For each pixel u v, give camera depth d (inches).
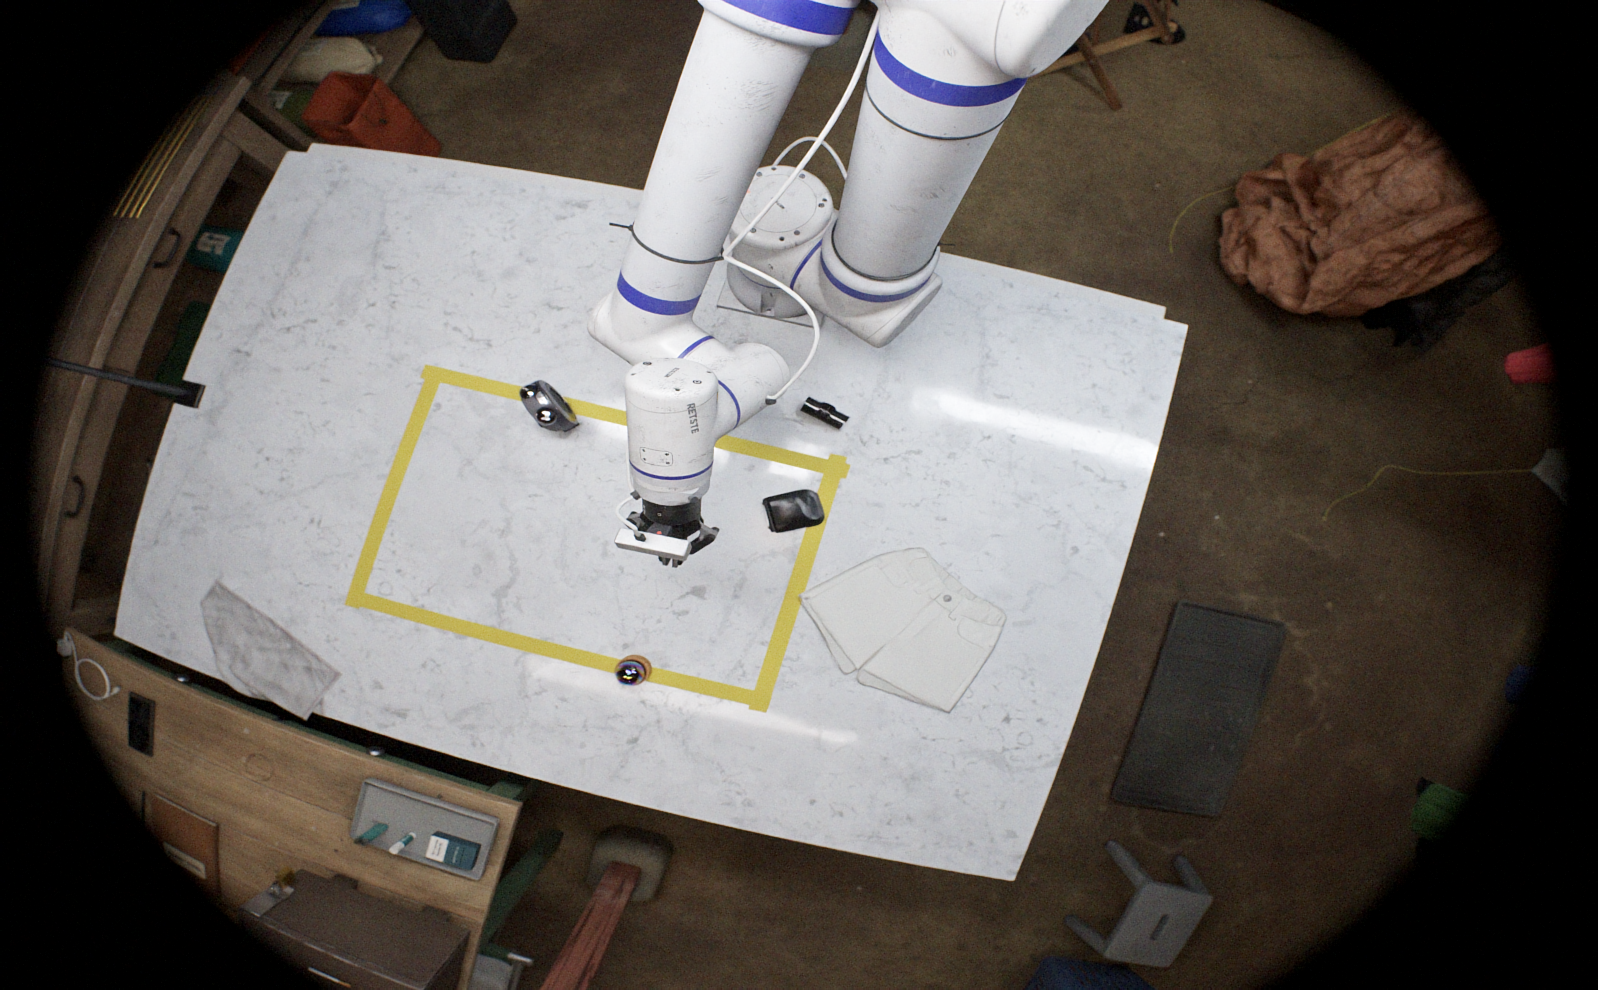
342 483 47.01
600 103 80.02
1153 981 71.99
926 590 45.76
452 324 47.86
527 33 80.92
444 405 47.42
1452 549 75.91
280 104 67.92
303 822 44.71
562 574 46.55
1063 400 47.43
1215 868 73.14
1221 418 77.09
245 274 48.23
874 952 72.55
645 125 79.77
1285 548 75.97
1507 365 37.01
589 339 47.76
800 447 47.19
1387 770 73.88
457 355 47.69
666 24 80.92
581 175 79.27
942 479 47.03
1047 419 47.33
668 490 30.45
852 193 27.34
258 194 71.99
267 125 62.41
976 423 47.31
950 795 45.44
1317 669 74.90
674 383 27.02
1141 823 73.64
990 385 47.51
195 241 66.23
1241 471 76.63
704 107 21.12
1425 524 76.15
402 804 44.76
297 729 46.12
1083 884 73.11
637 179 79.21
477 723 45.78
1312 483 76.53
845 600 45.99
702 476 30.80
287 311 47.98
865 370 47.59
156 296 51.44
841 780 45.52
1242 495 76.43
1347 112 80.39
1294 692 74.71
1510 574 75.64
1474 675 74.68
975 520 46.82
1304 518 76.23
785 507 45.94
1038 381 47.53
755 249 37.24
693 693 45.96
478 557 46.63
